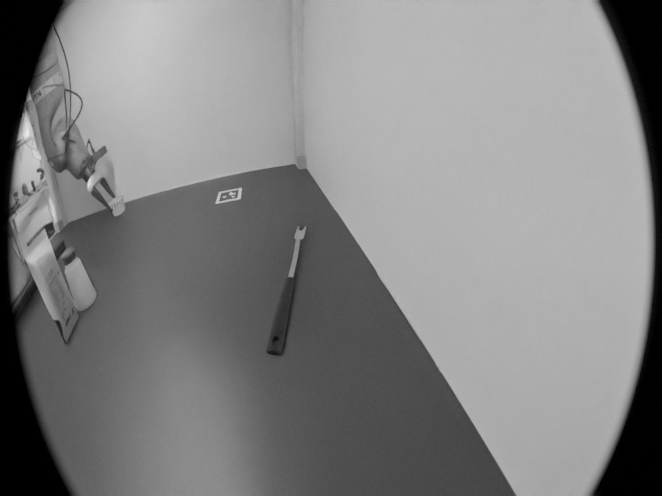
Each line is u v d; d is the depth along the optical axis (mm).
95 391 226
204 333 349
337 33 490
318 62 653
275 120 920
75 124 504
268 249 532
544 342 149
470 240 235
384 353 334
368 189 465
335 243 553
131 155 730
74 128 495
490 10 151
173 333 340
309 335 360
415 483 200
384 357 329
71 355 252
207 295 415
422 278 331
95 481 139
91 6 422
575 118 104
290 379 302
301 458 226
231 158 913
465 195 234
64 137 447
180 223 627
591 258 106
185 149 823
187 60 696
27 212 965
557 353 135
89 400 212
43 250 225
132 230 600
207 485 188
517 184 169
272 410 267
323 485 204
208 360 312
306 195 759
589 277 108
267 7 727
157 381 270
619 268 82
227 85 795
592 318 104
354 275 468
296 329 368
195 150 841
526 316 170
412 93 292
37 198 1106
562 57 102
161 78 679
